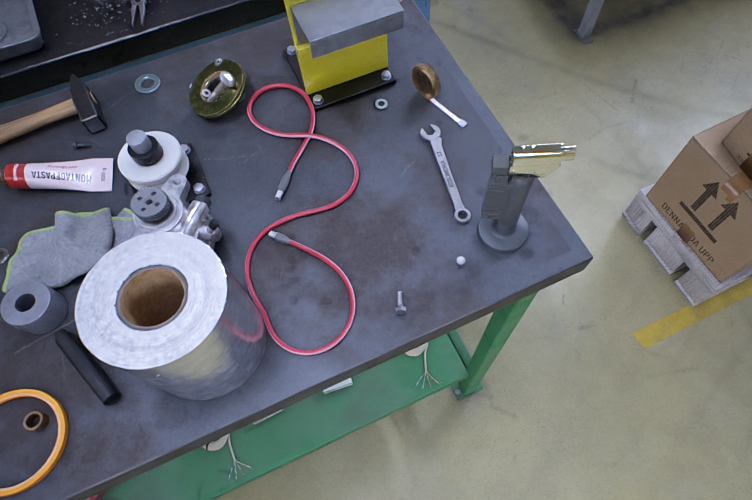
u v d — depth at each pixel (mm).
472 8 2133
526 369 1518
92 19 832
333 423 1261
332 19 612
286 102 761
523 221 668
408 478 1397
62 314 619
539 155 513
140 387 591
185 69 788
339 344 610
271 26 824
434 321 622
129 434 569
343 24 609
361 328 618
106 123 746
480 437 1440
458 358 1325
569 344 1548
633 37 2063
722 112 1906
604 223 1717
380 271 649
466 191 697
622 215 1729
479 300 632
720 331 1563
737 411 1466
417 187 700
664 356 1532
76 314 468
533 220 678
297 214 675
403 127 741
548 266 651
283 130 740
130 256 492
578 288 1622
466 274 647
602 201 1752
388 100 762
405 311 615
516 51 2034
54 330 619
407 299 633
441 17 2112
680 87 1956
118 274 485
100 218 663
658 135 1864
